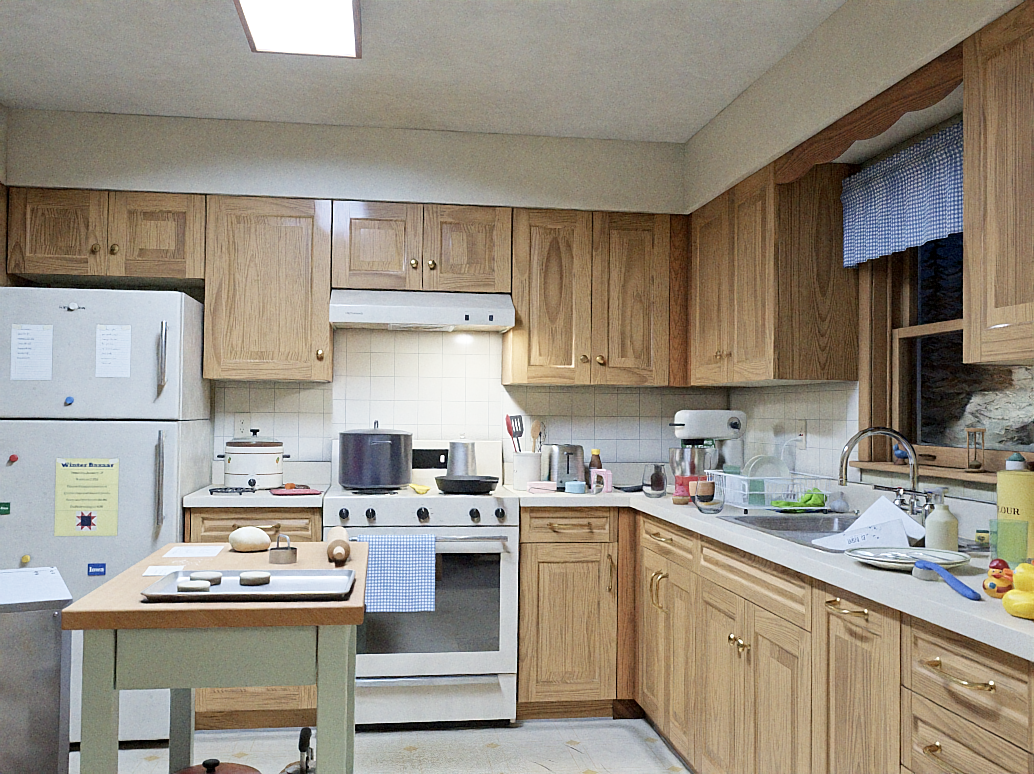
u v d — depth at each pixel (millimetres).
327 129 4077
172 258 4009
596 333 4245
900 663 1927
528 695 3853
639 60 3297
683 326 4302
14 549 3485
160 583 1963
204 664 1829
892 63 2544
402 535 3707
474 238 4181
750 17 2929
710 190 3947
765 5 2842
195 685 1825
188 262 4010
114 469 3538
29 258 3923
